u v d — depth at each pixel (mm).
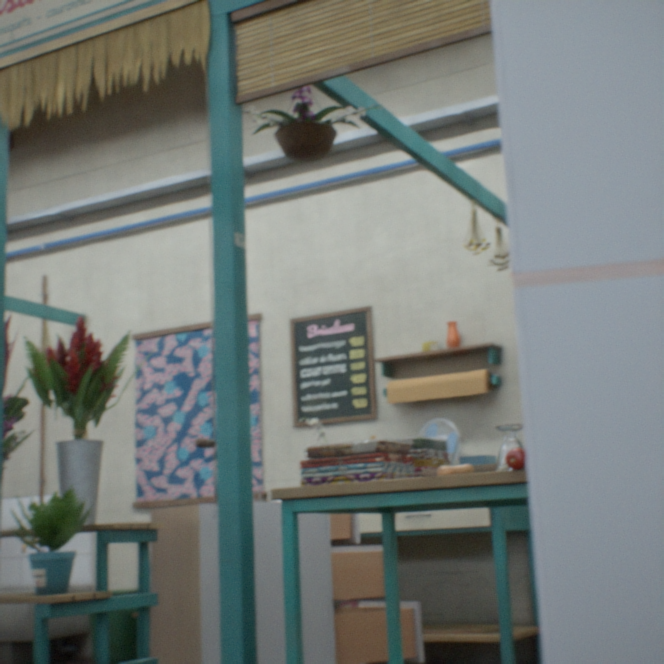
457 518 4940
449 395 5529
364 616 4395
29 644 6390
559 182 1095
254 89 2903
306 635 4172
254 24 2940
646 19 1110
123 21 3138
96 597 3620
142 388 6699
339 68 2765
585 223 1081
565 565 1021
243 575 2656
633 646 995
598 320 1060
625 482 1024
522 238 1091
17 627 6198
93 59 3211
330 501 2687
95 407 4071
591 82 1109
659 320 1048
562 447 1042
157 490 6527
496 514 4871
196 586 3972
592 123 1100
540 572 1024
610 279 1065
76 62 3218
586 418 1043
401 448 2879
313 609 4214
